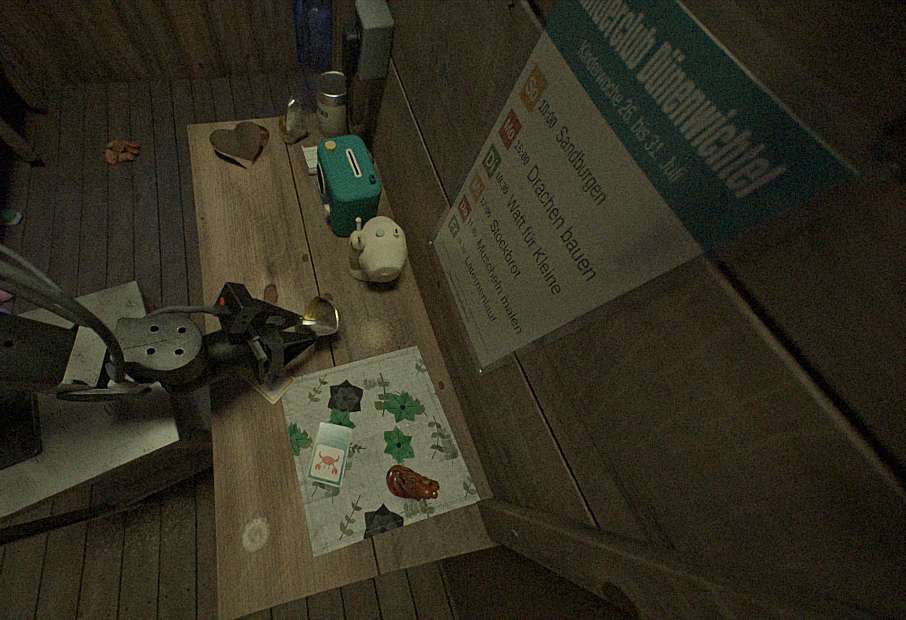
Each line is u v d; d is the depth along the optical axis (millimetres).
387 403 492
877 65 129
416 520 436
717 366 184
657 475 227
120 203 1521
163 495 1083
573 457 293
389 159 598
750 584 181
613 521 269
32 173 1563
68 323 546
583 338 258
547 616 510
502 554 617
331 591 1002
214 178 651
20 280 168
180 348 291
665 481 223
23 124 1669
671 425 211
